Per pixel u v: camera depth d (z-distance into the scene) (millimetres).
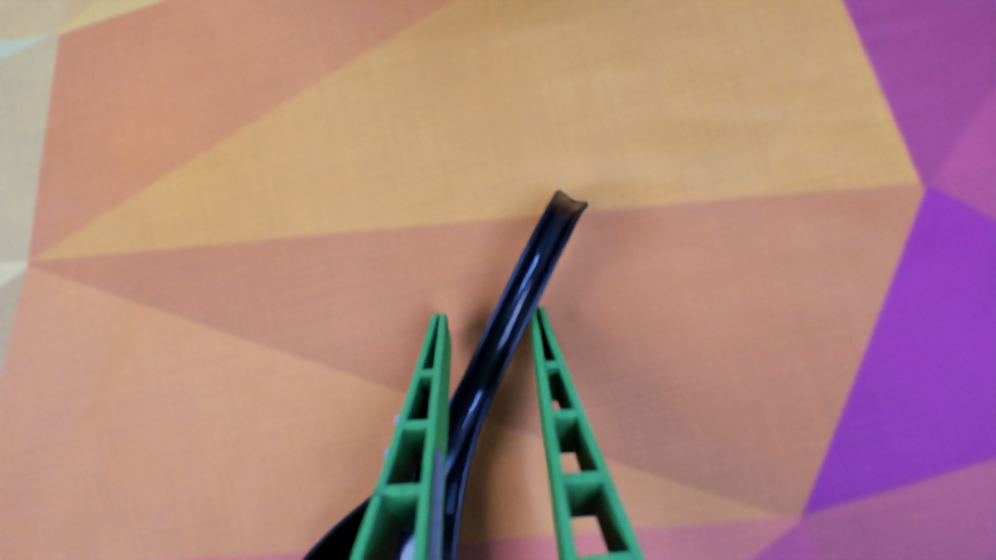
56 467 142
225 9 145
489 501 127
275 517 133
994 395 114
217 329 139
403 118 136
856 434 117
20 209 149
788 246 122
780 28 126
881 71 122
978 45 120
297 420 134
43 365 145
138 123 146
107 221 145
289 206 139
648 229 126
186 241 142
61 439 142
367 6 140
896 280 119
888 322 118
